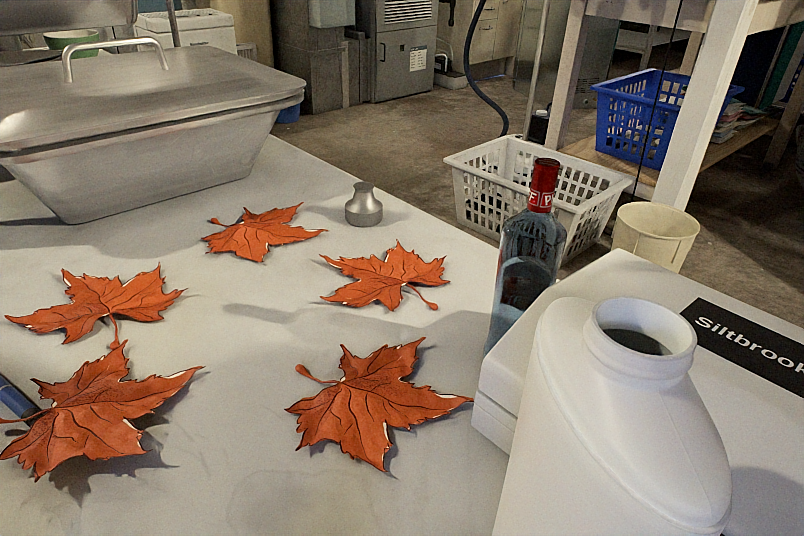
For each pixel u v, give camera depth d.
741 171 2.761
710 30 1.570
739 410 0.256
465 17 3.742
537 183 0.318
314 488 0.307
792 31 2.851
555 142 2.250
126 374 0.372
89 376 0.368
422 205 2.316
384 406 0.355
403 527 0.289
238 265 0.496
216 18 2.534
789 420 0.248
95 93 0.523
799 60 3.172
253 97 0.554
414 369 0.390
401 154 2.801
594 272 0.349
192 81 0.570
